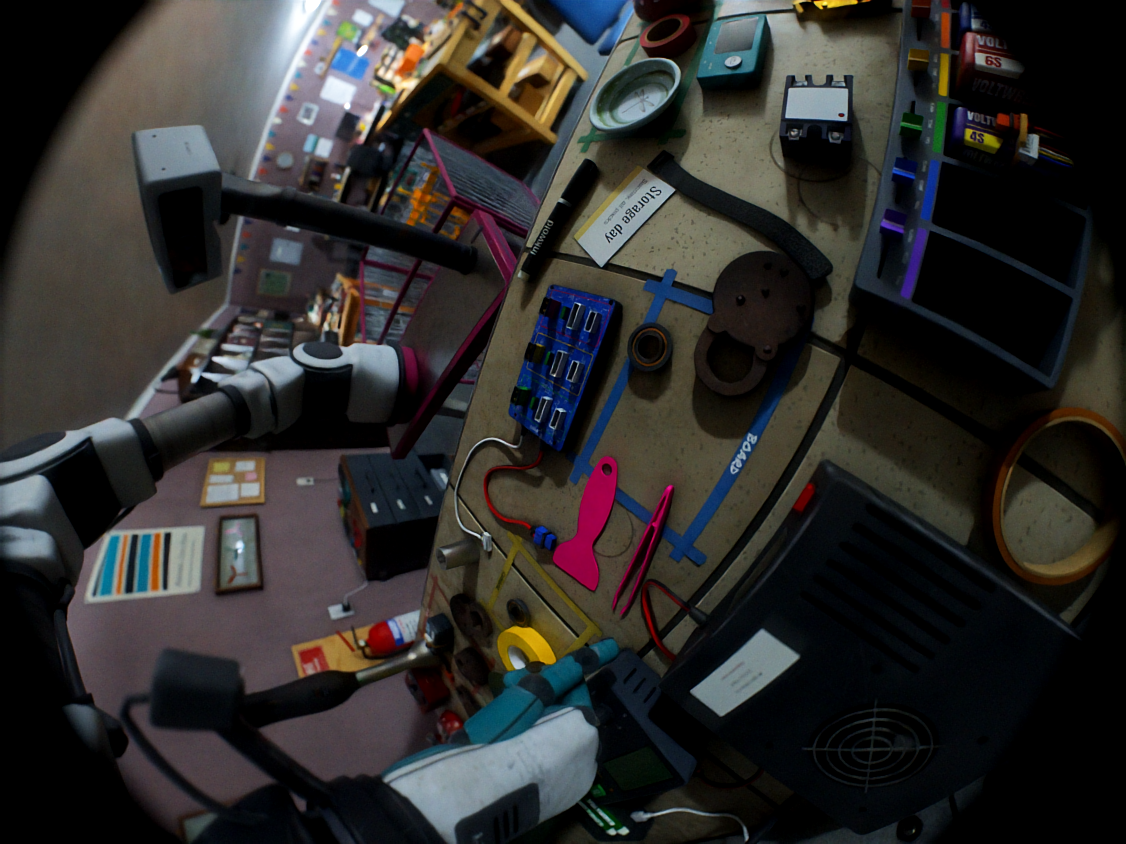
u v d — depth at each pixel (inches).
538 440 11.30
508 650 11.33
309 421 72.91
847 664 2.90
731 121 6.26
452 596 14.97
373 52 115.69
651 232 8.35
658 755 5.12
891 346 4.37
